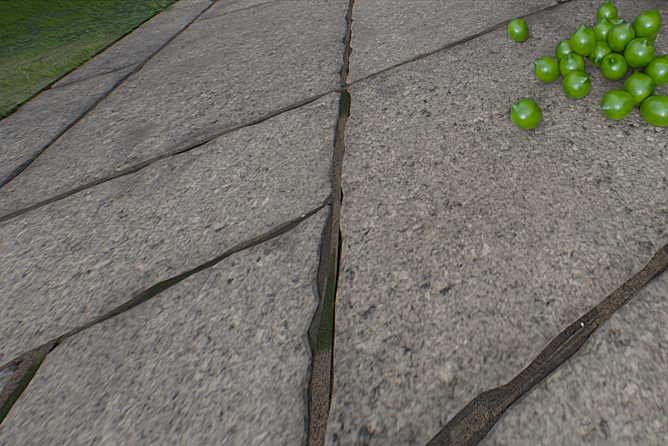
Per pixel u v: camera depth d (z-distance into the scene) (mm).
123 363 230
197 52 688
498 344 210
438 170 336
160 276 280
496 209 290
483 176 322
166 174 386
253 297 255
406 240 277
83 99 576
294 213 316
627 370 192
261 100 495
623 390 185
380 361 211
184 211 336
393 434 183
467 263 255
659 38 490
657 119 315
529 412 183
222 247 295
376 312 235
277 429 191
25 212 364
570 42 401
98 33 889
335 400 198
